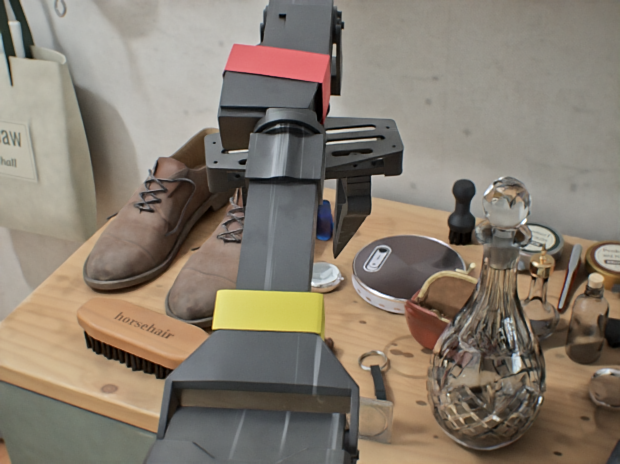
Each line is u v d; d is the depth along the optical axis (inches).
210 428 17.64
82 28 52.54
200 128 52.85
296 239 20.28
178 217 45.42
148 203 44.84
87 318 38.33
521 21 41.91
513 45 42.69
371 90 47.07
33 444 41.03
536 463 33.07
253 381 18.24
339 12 24.53
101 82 54.06
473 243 45.38
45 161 53.60
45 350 39.26
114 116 55.03
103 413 37.23
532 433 34.37
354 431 17.61
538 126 44.31
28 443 41.18
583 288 41.98
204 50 49.94
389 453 33.81
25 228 57.87
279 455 16.79
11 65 51.32
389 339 39.38
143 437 37.09
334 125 27.84
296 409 18.89
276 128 21.64
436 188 48.53
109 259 42.43
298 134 21.71
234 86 22.30
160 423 17.94
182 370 18.53
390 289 40.96
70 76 54.81
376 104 47.38
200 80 51.09
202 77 50.93
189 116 52.72
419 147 47.67
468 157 46.79
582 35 41.04
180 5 49.04
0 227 64.88
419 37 44.45
